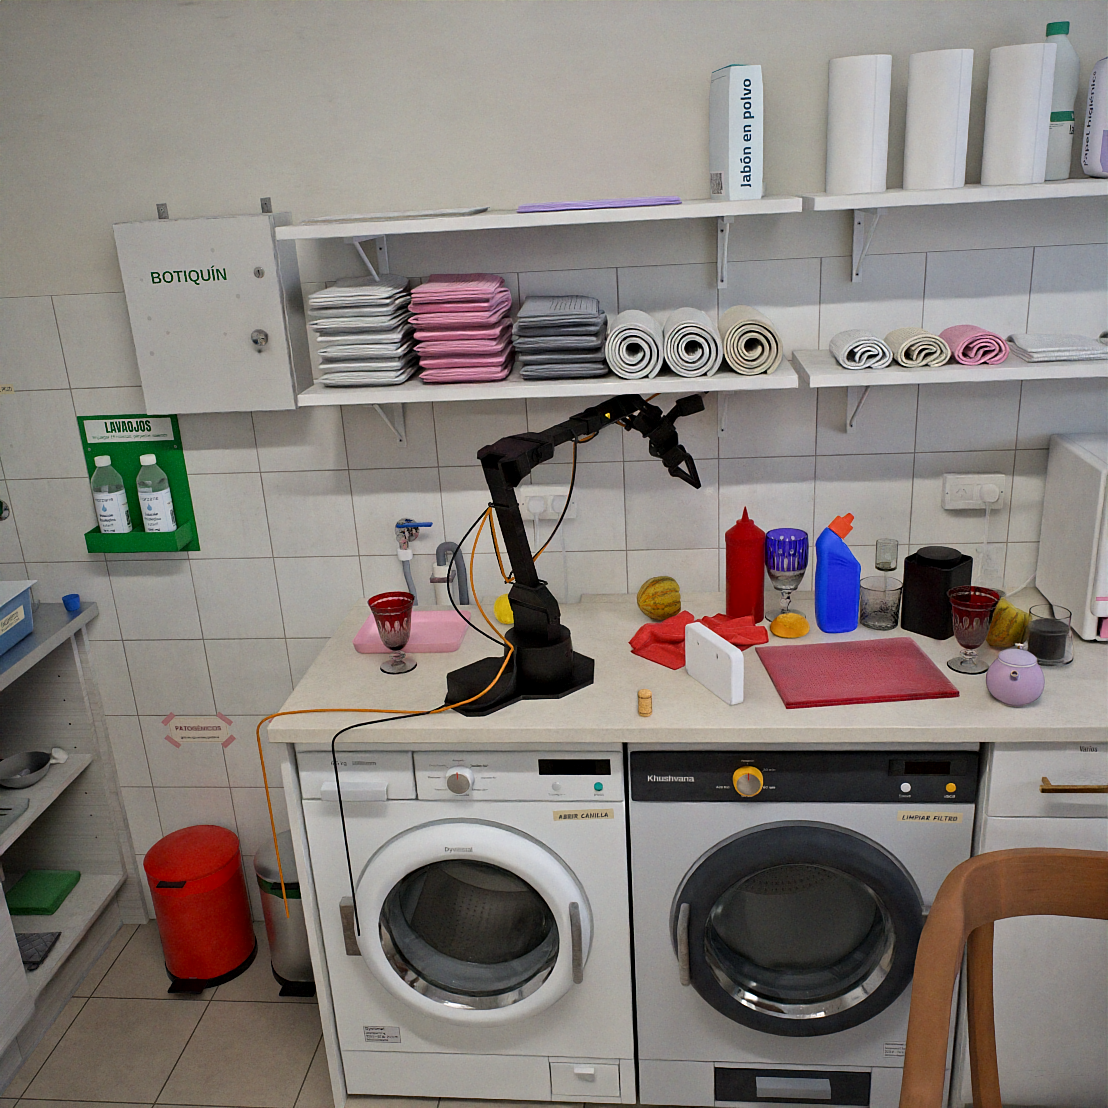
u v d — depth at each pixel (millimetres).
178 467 2392
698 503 2308
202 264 2106
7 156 2200
